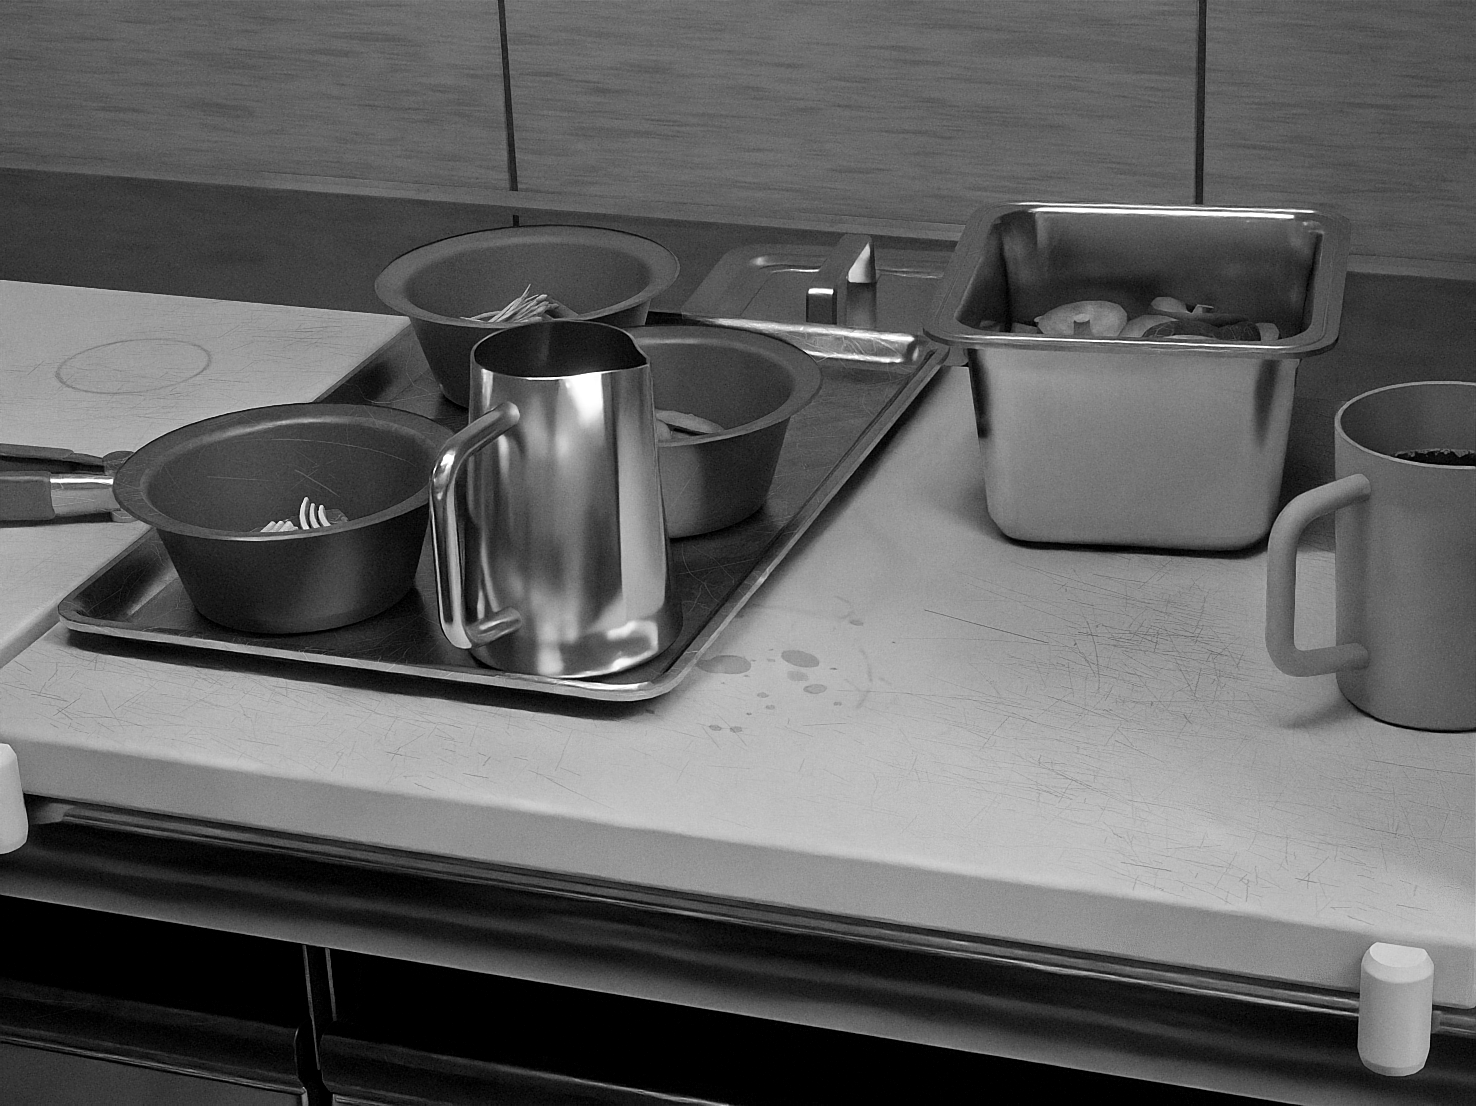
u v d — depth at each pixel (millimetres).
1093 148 1730
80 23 1916
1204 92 1698
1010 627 1249
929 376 1460
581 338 1233
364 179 1893
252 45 1882
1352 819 1101
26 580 1327
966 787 1133
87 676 1242
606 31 1800
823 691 1206
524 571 1201
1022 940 1087
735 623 1262
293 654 1223
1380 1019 1033
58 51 1929
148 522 1236
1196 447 1272
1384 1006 1031
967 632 1247
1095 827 1104
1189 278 1391
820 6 1751
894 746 1163
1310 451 1396
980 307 1331
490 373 1184
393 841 1162
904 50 1745
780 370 1370
